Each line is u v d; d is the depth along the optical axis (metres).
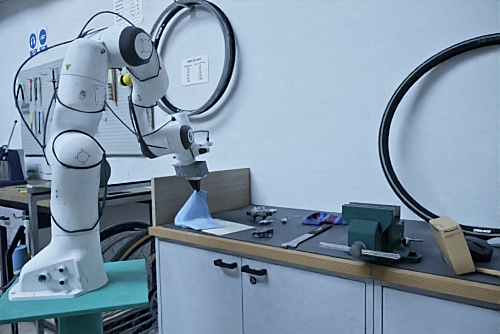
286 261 1.109
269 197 1.905
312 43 1.707
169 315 1.479
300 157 1.782
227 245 1.245
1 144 3.876
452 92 1.381
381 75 1.531
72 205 0.921
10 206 2.585
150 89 1.164
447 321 0.875
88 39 0.950
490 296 0.801
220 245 1.264
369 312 0.986
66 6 2.950
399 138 1.505
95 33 1.020
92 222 0.959
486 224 1.343
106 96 2.663
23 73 3.419
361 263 0.988
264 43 1.863
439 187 1.428
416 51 1.446
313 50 1.706
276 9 1.809
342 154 1.655
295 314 1.126
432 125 1.429
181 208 1.599
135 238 1.588
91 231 0.956
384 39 1.515
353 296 1.011
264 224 1.470
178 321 1.449
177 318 1.452
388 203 1.548
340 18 1.620
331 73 1.661
